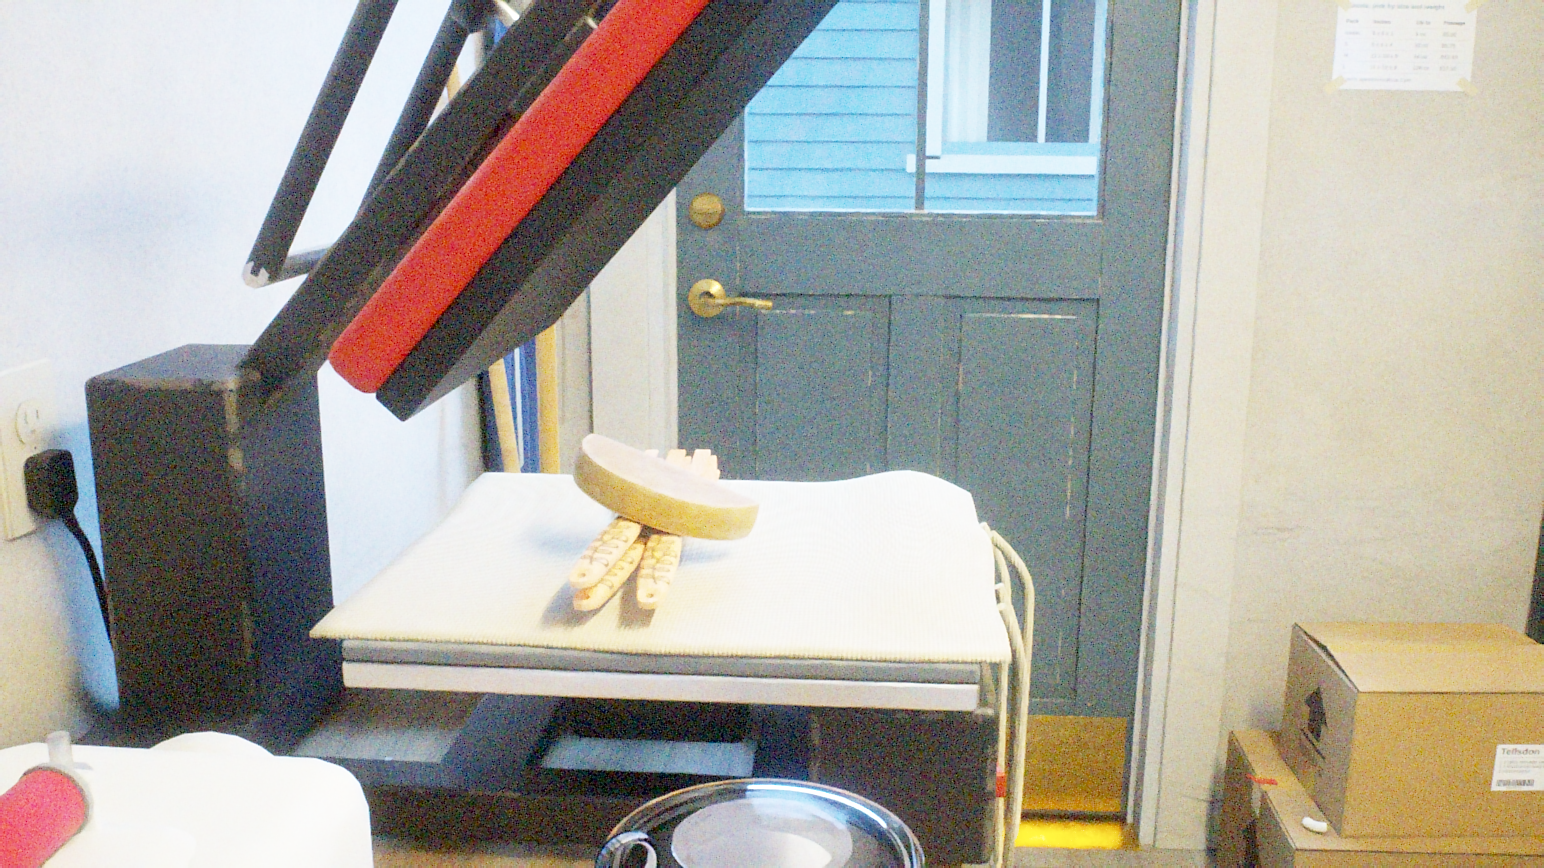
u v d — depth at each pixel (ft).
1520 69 6.982
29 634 3.102
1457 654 6.524
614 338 7.617
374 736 3.518
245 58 4.120
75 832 1.249
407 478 5.688
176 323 3.753
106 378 3.036
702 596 2.951
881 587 2.940
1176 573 7.691
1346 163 7.158
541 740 3.158
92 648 3.365
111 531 3.103
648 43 2.390
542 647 2.685
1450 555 7.573
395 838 3.021
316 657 3.498
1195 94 7.140
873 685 2.636
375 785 2.922
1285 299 7.339
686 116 2.652
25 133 3.042
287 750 3.332
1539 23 6.924
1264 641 7.767
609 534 2.968
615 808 2.882
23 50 3.023
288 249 2.892
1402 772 6.296
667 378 7.824
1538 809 6.318
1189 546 7.619
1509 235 7.169
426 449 5.925
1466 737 6.250
